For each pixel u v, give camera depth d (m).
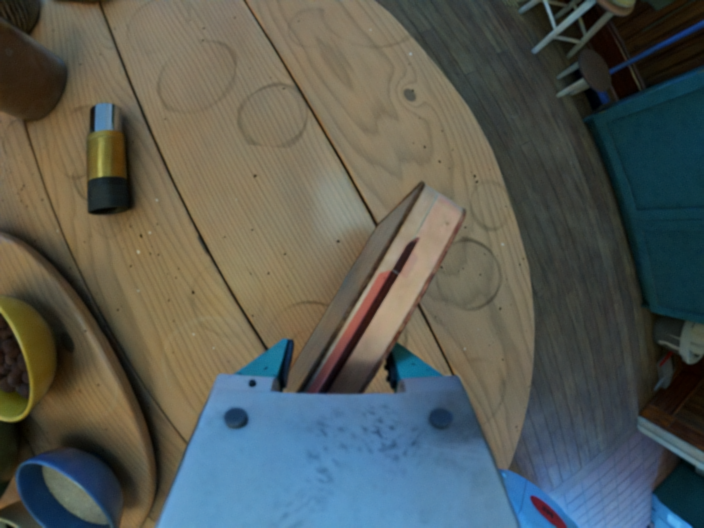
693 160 0.759
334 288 0.269
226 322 0.263
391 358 0.115
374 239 0.178
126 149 0.240
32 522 0.180
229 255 0.258
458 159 0.268
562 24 0.940
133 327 0.255
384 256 0.108
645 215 1.095
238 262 0.259
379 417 0.068
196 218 0.253
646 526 1.660
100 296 0.249
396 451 0.059
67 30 0.217
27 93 0.185
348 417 0.068
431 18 1.113
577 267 1.276
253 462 0.055
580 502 1.468
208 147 0.248
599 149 1.233
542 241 1.244
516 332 0.289
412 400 0.073
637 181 1.067
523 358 0.293
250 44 0.242
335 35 0.248
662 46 0.756
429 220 0.109
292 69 0.248
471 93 1.159
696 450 0.993
